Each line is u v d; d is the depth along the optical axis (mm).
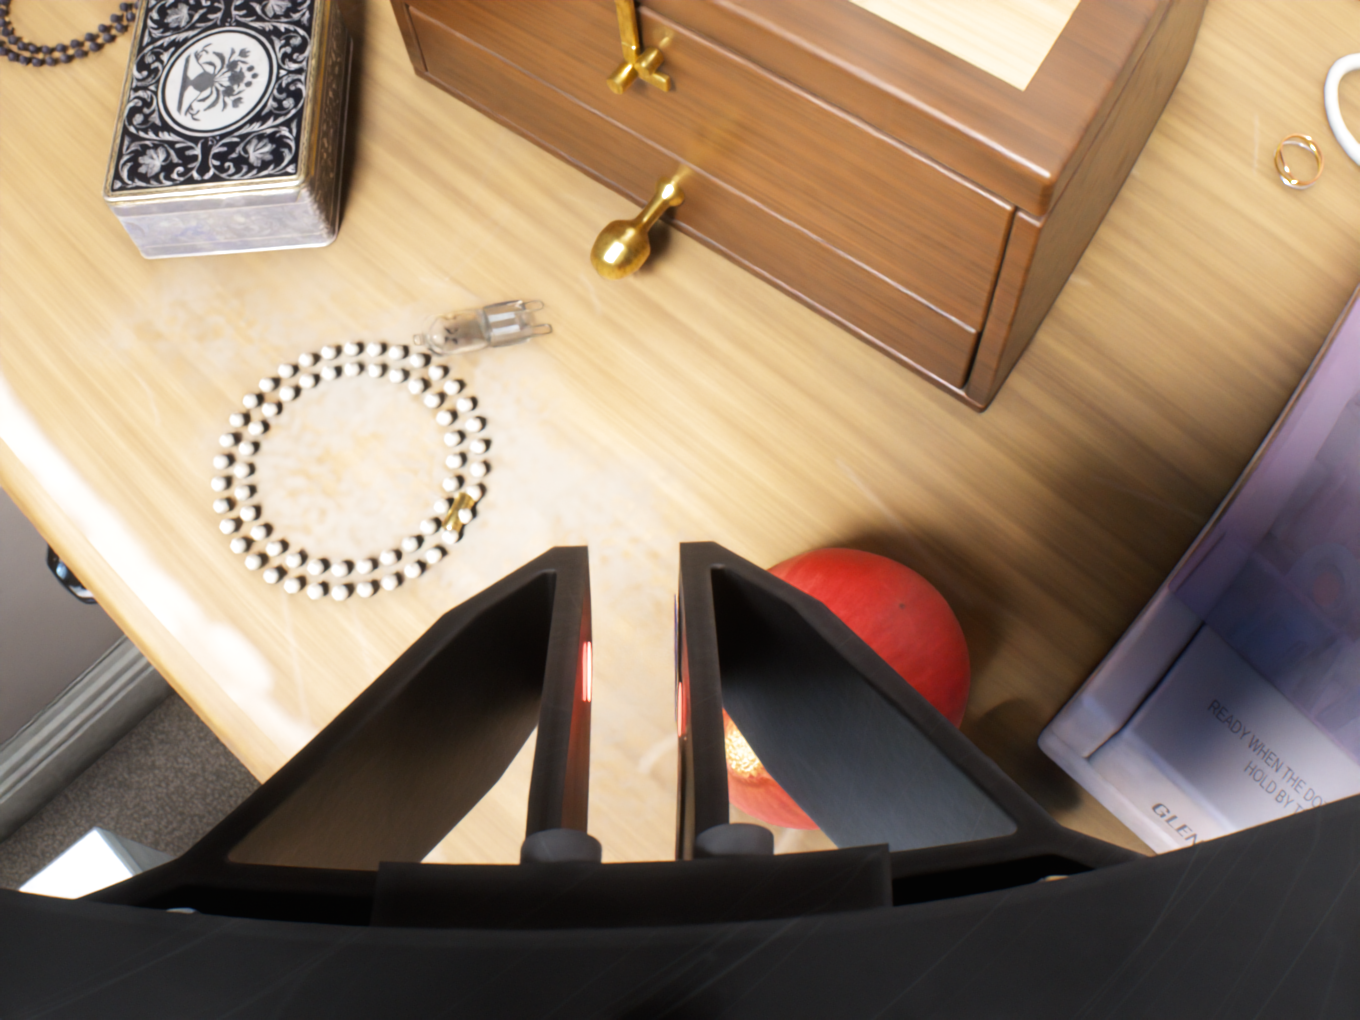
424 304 452
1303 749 247
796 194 375
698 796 78
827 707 101
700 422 408
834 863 54
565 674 96
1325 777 240
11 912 53
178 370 459
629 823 345
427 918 55
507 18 422
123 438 448
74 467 446
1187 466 358
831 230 375
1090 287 399
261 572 411
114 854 528
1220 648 271
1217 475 353
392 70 510
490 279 452
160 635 406
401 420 431
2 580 1071
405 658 104
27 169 523
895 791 95
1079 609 345
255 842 92
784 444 397
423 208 473
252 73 474
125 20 556
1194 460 358
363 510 416
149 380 459
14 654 1137
